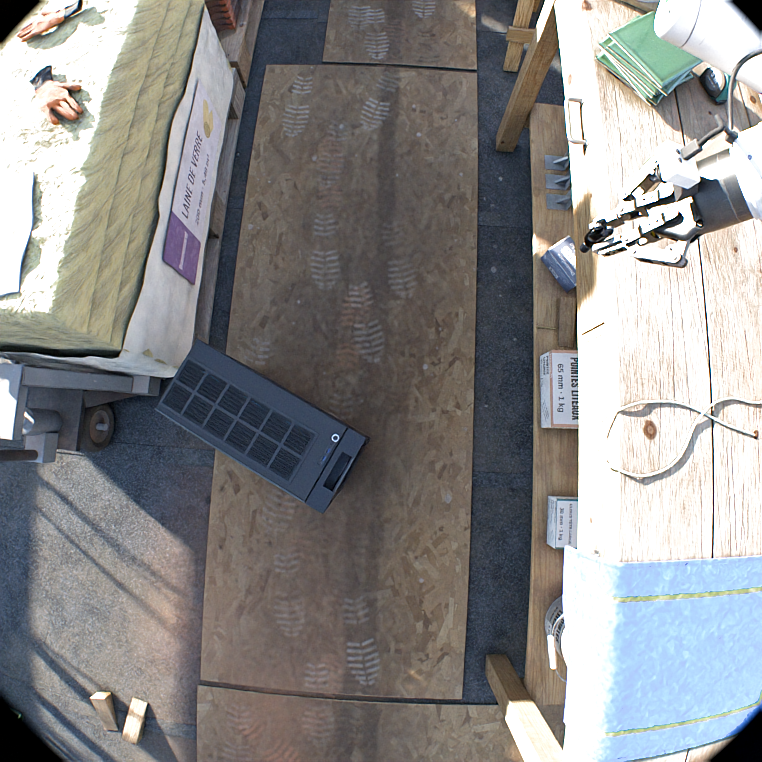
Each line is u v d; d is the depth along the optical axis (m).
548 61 1.236
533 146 1.455
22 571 1.429
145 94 1.048
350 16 1.786
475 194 1.652
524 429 1.527
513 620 1.427
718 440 0.681
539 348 1.346
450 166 1.670
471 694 1.388
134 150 1.034
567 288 1.354
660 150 0.374
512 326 1.584
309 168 1.664
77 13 0.974
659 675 0.619
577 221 0.914
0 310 0.828
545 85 1.748
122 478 1.488
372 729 1.358
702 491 0.668
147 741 1.343
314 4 1.808
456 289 1.593
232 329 1.564
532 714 1.052
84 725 1.343
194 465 1.499
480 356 1.566
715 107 0.783
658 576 0.643
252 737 1.347
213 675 1.380
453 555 1.451
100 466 1.494
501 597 1.439
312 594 1.427
